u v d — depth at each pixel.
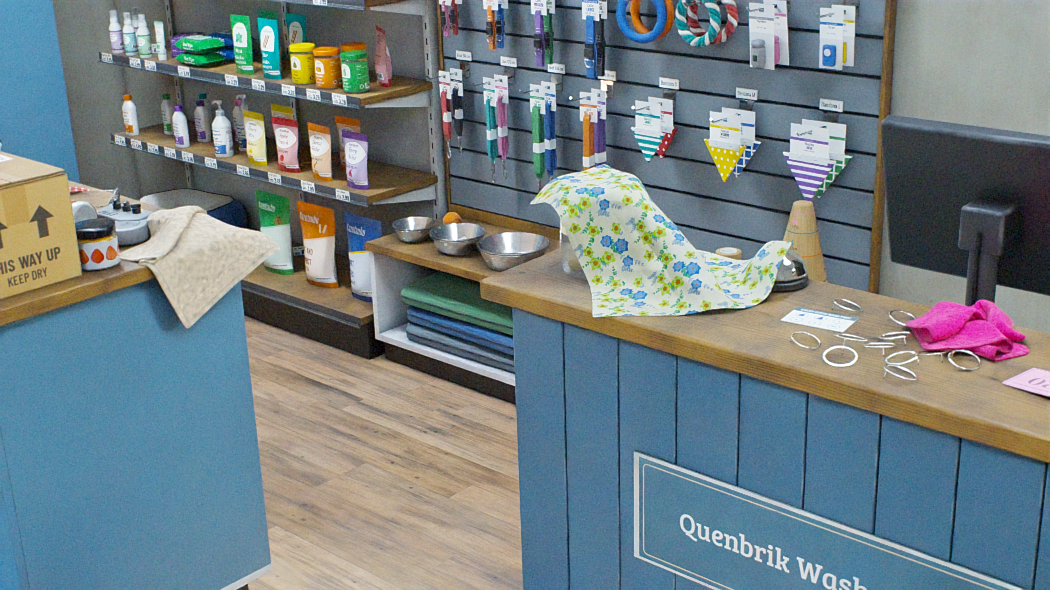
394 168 4.699
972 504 1.574
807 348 1.678
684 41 3.791
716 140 3.687
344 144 4.478
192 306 2.793
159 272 2.717
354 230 4.582
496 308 4.159
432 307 4.293
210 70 4.794
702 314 1.808
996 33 3.225
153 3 5.538
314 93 4.399
